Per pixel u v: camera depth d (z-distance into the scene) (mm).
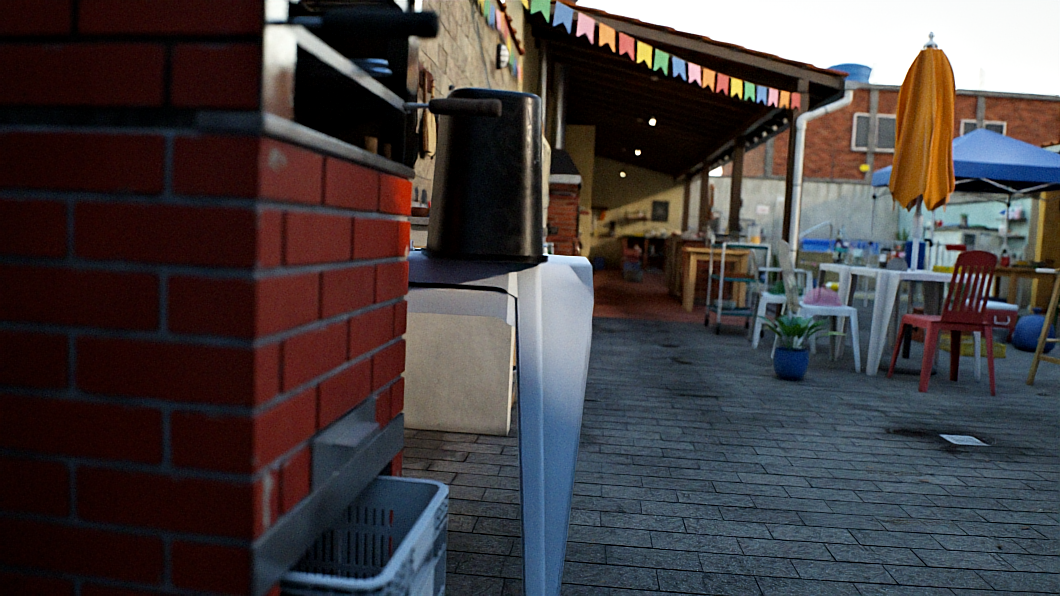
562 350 1409
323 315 858
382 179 1060
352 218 949
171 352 695
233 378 692
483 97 1266
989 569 1859
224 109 677
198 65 671
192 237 684
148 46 674
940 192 4877
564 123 9730
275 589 757
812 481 2551
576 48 9025
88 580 730
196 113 680
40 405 713
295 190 756
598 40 7942
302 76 1003
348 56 1161
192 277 687
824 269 5998
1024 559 1927
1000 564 1893
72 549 723
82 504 718
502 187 1280
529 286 1346
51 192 700
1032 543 2040
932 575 1818
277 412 743
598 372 4472
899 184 5011
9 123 698
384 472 1212
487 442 2848
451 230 1276
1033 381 4714
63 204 695
